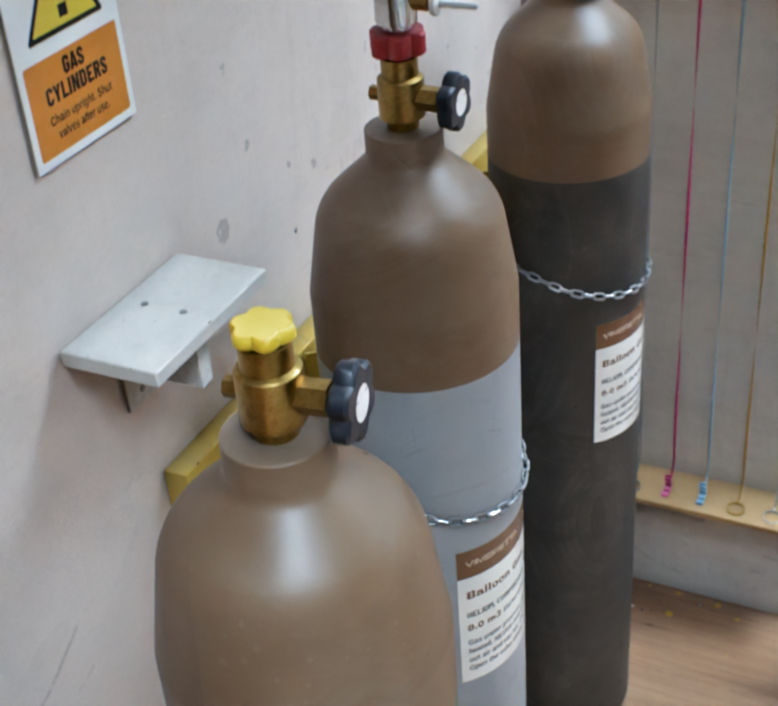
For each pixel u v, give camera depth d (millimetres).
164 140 1320
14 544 1221
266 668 896
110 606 1387
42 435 1230
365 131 1346
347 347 1393
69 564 1306
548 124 1741
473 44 2011
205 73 1365
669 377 2416
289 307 1627
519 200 1825
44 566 1269
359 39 1665
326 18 1577
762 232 2185
